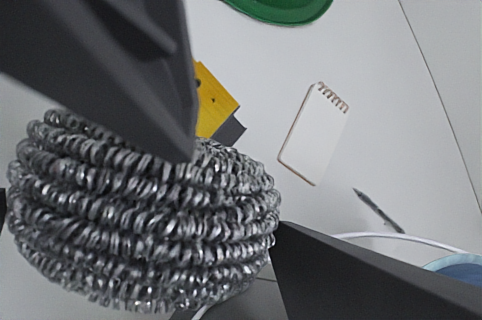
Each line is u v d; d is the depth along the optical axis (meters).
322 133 0.445
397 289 0.071
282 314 0.213
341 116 0.462
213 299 0.091
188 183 0.083
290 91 0.433
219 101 0.354
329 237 0.105
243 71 0.400
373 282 0.078
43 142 0.082
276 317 0.214
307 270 0.101
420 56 0.588
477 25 0.495
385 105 0.528
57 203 0.074
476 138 0.603
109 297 0.078
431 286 0.068
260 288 0.272
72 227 0.073
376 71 0.521
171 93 0.059
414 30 0.577
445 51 0.557
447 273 0.236
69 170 0.080
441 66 0.578
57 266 0.078
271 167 0.414
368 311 0.077
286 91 0.430
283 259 0.114
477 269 0.222
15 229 0.088
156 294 0.081
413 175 0.558
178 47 0.054
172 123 0.050
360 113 0.497
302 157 0.428
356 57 0.500
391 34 0.548
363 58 0.508
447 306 0.060
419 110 0.576
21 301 0.276
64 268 0.085
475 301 0.062
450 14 0.516
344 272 0.087
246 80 0.401
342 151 0.475
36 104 0.290
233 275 0.089
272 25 0.424
